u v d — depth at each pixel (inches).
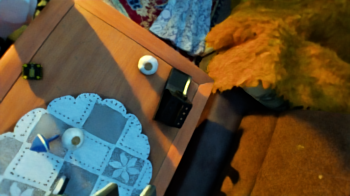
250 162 23.81
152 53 20.19
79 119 16.45
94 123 17.08
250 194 21.62
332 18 25.04
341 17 25.15
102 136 17.34
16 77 14.26
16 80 14.34
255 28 25.44
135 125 18.87
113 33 18.34
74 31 16.61
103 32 17.88
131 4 39.35
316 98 22.01
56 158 15.36
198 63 46.62
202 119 31.19
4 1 12.51
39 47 15.18
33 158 14.51
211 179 29.14
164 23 41.70
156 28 40.74
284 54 22.56
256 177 22.19
